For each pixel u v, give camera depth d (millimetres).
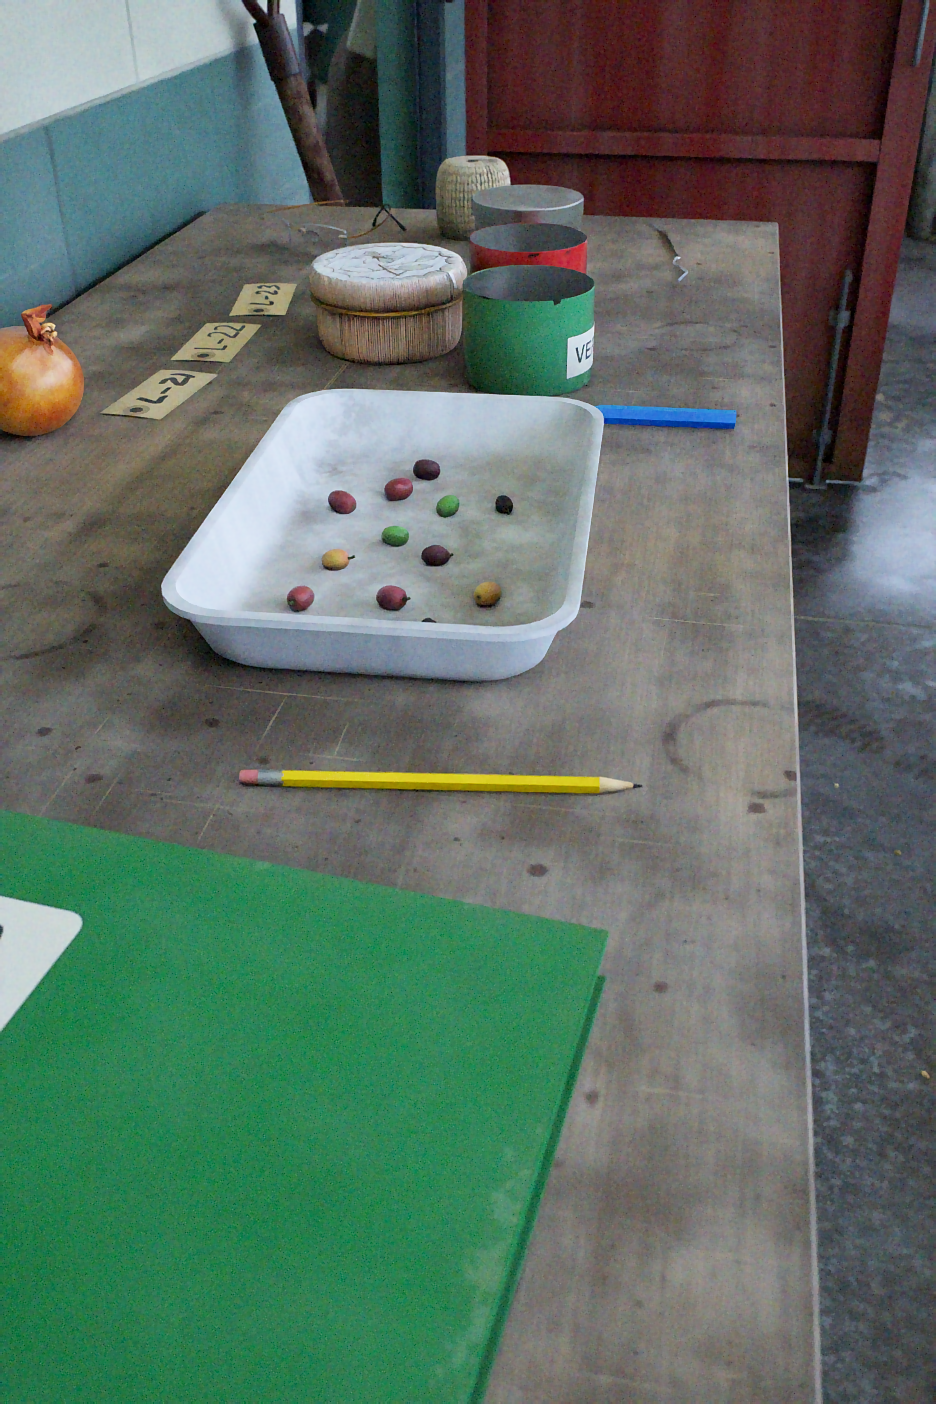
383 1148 367
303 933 441
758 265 1225
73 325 1088
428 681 618
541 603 670
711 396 934
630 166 2610
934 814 1900
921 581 2501
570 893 492
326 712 597
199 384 962
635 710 596
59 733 584
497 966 427
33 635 658
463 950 433
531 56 2529
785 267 2665
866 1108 1459
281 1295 330
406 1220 348
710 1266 362
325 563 701
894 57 2399
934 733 2073
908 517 2739
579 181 2642
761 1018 439
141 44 1274
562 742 575
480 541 733
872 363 2714
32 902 455
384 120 2668
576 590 609
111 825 529
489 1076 389
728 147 2534
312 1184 358
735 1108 407
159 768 561
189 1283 333
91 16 1171
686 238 1312
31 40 1076
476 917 446
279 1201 353
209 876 465
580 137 2570
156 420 904
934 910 1729
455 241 1309
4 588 700
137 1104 381
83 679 622
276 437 773
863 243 2614
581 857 510
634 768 558
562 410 817
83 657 639
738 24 2438
